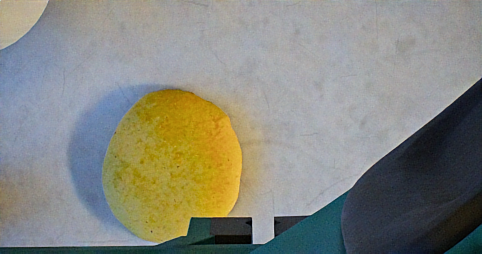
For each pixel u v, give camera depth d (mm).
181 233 463
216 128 452
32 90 497
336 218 87
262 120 452
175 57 465
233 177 453
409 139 88
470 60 415
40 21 491
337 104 438
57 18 487
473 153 79
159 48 468
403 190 79
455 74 418
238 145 453
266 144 453
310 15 439
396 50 426
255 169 456
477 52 413
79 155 490
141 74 473
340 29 434
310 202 448
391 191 80
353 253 73
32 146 500
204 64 460
